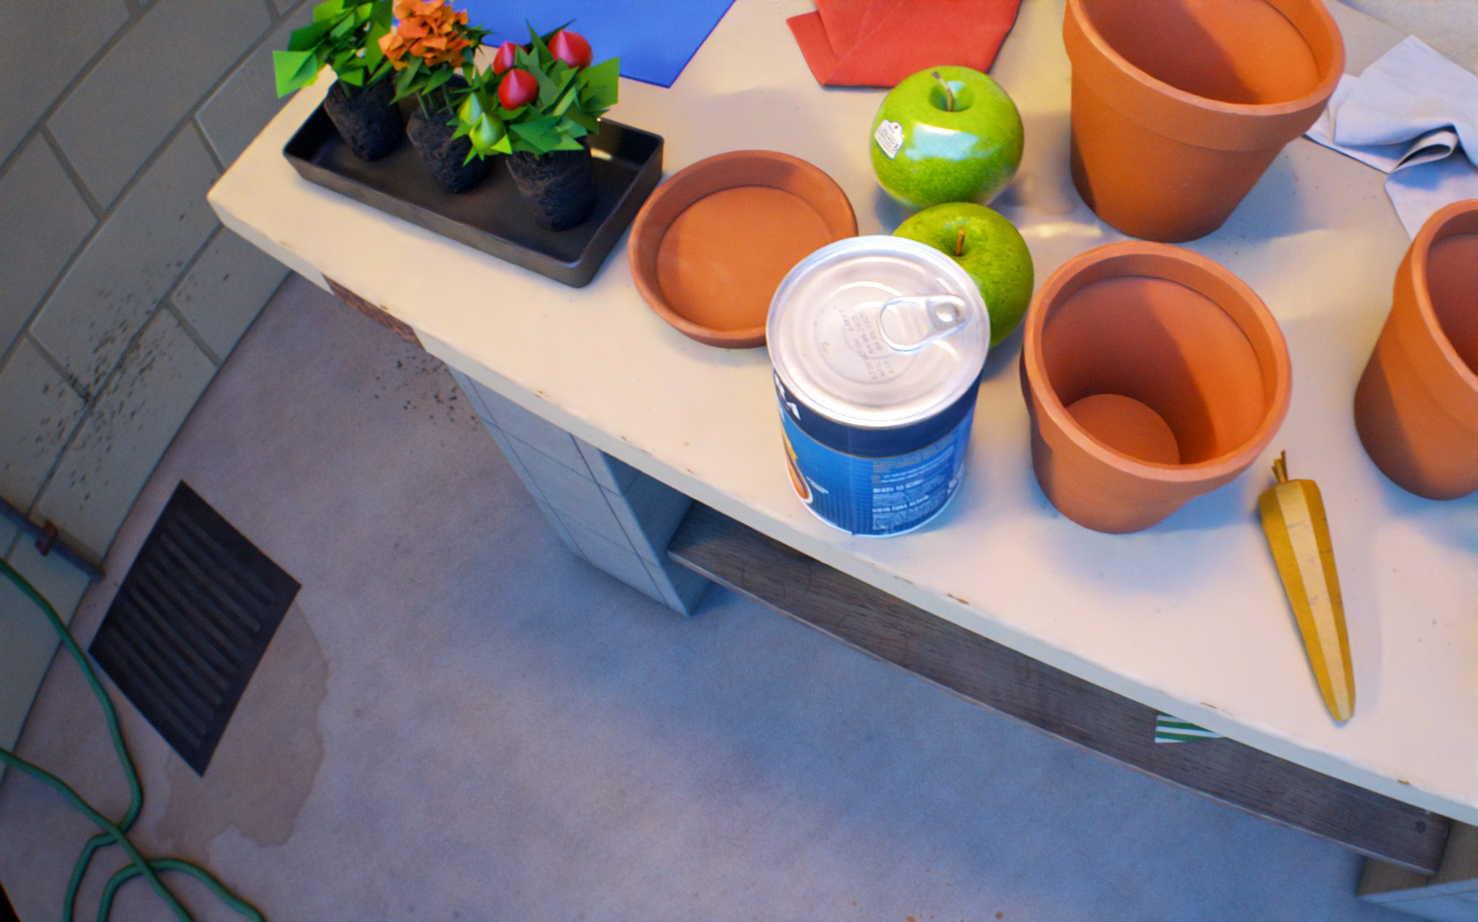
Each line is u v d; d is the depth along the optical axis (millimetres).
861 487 417
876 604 1044
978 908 1086
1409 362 454
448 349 484
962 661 1027
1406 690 463
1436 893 985
